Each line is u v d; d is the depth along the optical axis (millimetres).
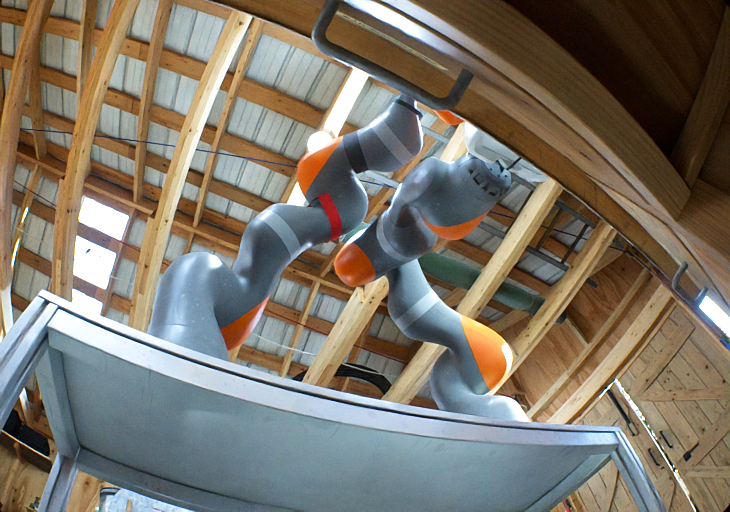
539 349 3505
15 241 2665
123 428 486
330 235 952
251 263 844
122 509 781
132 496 842
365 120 2479
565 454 593
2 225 1692
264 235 849
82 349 361
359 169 946
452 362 975
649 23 189
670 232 286
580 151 276
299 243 896
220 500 580
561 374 3119
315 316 3857
